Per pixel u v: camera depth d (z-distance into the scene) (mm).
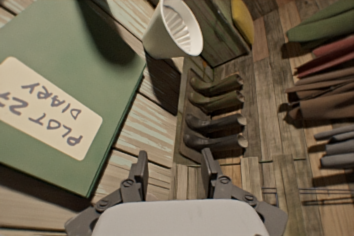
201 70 2009
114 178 259
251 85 1735
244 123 1547
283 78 1557
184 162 1466
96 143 232
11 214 175
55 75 215
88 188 213
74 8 253
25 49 199
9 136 173
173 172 697
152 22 322
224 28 1716
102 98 252
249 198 145
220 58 2013
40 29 215
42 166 186
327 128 1209
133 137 297
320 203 1073
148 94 343
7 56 186
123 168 272
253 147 1474
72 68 232
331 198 1051
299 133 1302
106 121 249
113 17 328
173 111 382
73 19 248
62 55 226
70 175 203
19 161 174
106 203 144
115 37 293
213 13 1611
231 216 117
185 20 376
